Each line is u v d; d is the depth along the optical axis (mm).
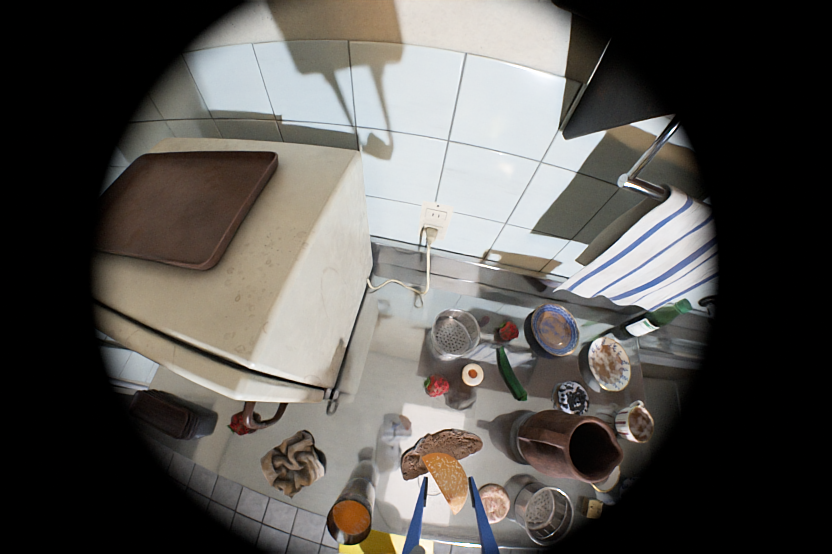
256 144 356
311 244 264
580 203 388
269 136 405
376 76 291
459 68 264
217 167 318
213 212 271
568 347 558
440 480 165
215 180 303
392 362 539
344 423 468
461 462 439
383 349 553
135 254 216
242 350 196
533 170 362
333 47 265
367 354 545
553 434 329
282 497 383
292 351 264
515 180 387
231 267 238
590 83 227
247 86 323
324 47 266
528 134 315
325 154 343
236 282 229
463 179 411
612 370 536
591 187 355
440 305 618
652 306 368
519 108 288
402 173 429
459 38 236
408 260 633
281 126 383
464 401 502
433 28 232
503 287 646
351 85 309
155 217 265
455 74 271
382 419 477
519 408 496
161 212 269
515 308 623
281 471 397
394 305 611
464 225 511
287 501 381
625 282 343
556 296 626
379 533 895
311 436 446
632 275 323
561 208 409
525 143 328
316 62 284
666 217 224
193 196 286
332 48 266
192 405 451
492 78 264
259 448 426
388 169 427
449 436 455
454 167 395
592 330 599
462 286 649
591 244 325
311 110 350
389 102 321
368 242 535
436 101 307
